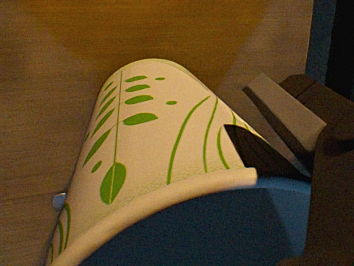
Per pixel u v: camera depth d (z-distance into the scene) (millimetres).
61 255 59
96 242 58
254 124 195
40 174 167
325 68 696
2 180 162
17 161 162
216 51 174
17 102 153
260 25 177
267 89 78
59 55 152
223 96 184
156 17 160
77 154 169
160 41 164
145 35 161
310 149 56
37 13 145
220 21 170
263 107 72
